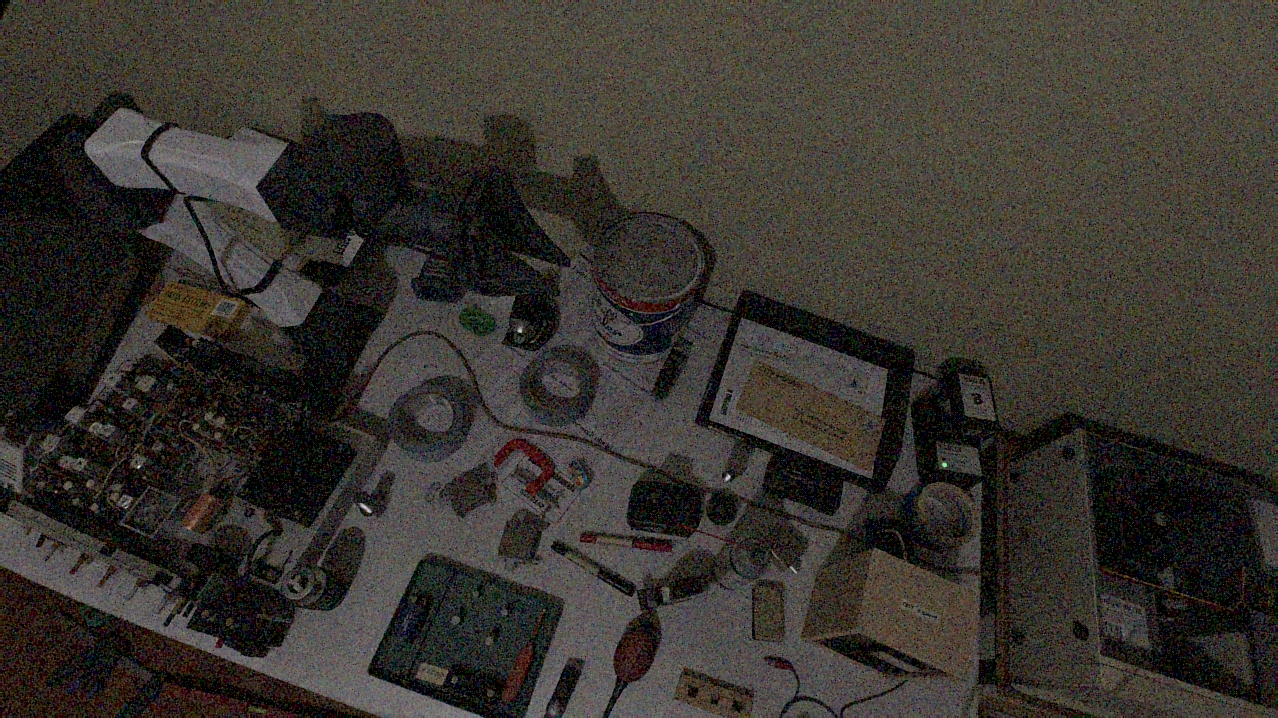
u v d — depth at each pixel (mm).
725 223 906
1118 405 986
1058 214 720
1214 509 969
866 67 640
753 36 649
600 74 748
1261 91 540
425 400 883
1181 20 516
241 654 669
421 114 900
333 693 710
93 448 747
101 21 927
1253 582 895
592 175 904
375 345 943
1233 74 537
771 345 1022
